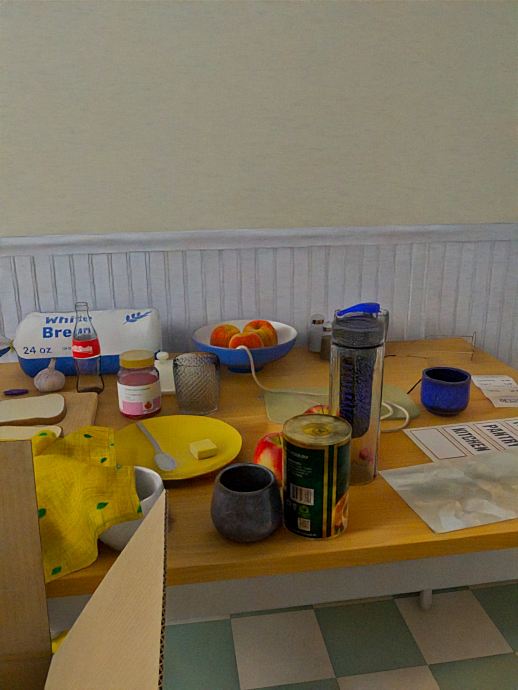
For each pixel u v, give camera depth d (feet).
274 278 4.420
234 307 4.440
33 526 1.792
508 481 2.575
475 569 2.451
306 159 4.213
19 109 3.849
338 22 3.975
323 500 2.147
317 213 4.339
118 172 4.055
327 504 2.156
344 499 2.203
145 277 4.276
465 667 4.560
